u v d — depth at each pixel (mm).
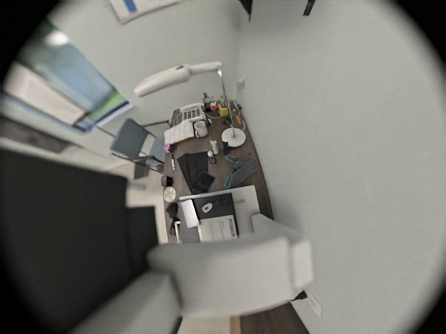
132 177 1261
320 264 151
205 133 553
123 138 547
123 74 273
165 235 1024
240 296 90
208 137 572
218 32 229
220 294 92
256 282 98
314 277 158
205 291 93
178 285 94
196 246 143
